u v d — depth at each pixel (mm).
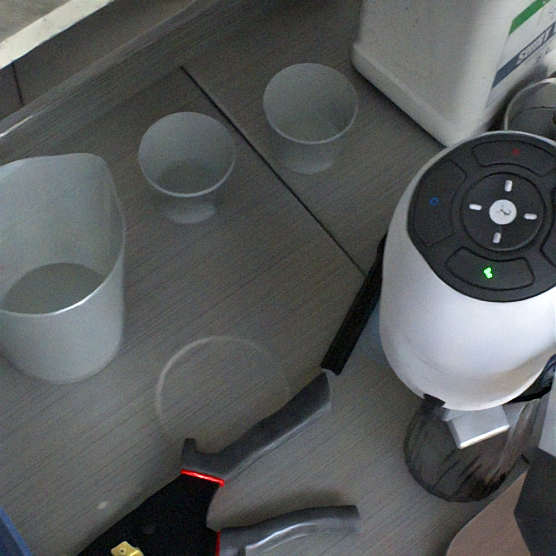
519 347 543
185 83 1093
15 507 941
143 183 1053
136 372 988
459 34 947
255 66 1102
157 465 959
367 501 954
